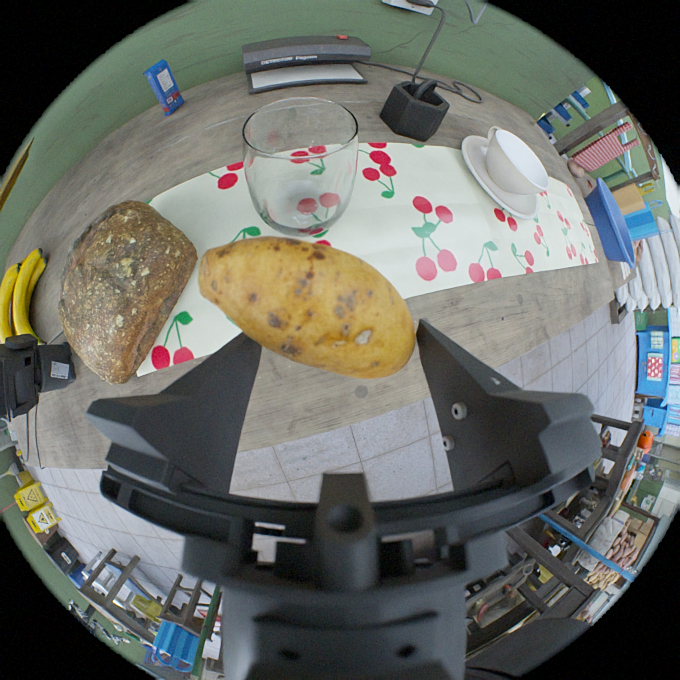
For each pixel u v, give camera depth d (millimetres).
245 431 201
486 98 238
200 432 64
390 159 210
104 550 834
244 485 1034
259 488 1044
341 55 142
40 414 150
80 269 93
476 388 67
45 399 154
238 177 191
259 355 109
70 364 161
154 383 188
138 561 867
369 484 1113
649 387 1361
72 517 777
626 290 1119
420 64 148
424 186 215
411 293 215
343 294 73
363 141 208
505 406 53
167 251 139
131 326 137
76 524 780
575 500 1090
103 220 108
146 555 925
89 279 99
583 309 262
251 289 68
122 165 165
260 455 1042
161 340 187
